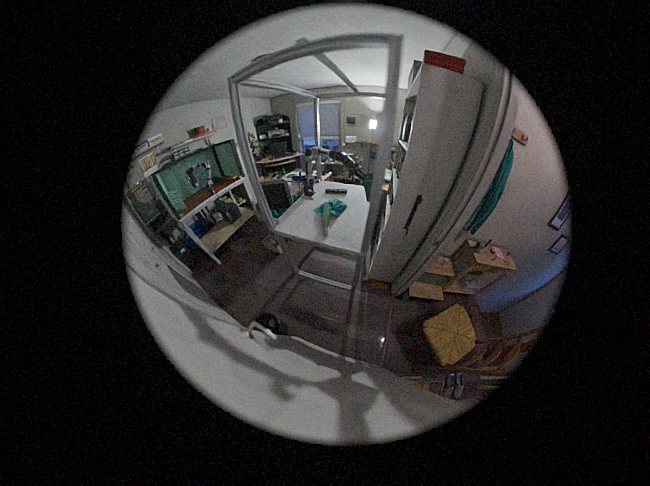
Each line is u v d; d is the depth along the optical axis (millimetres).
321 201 1103
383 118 299
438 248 722
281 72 1133
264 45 457
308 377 228
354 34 143
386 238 988
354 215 972
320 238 788
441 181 597
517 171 472
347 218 942
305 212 979
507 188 576
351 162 783
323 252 1761
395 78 215
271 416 50
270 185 1220
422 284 1186
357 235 819
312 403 113
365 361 825
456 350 539
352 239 793
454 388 464
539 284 870
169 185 868
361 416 99
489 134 290
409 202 742
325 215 753
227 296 1127
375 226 2201
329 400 139
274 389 116
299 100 2392
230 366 110
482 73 200
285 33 375
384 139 345
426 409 111
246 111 2017
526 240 691
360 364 667
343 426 64
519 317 1151
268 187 1233
